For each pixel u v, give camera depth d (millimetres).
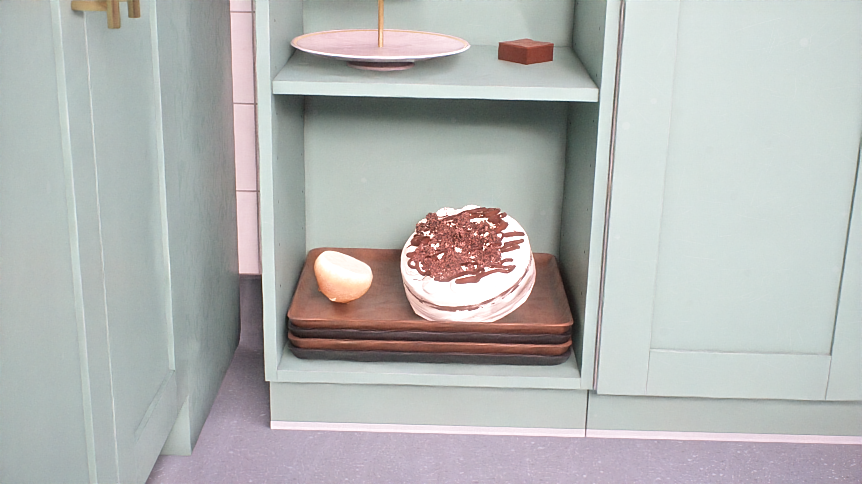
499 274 1647
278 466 1630
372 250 1959
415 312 1718
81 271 1114
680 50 1492
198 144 1649
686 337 1620
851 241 1563
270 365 1656
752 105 1514
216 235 1800
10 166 944
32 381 1008
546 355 1676
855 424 1722
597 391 1640
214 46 1747
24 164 976
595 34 1590
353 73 1600
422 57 1556
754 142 1529
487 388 1712
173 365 1527
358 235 1973
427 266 1682
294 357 1701
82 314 1126
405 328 1669
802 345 1621
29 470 1006
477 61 1716
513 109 1900
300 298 1760
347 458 1656
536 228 1964
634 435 1731
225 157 1860
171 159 1477
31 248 998
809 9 1473
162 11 1410
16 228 961
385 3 1848
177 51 1504
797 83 1504
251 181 1966
